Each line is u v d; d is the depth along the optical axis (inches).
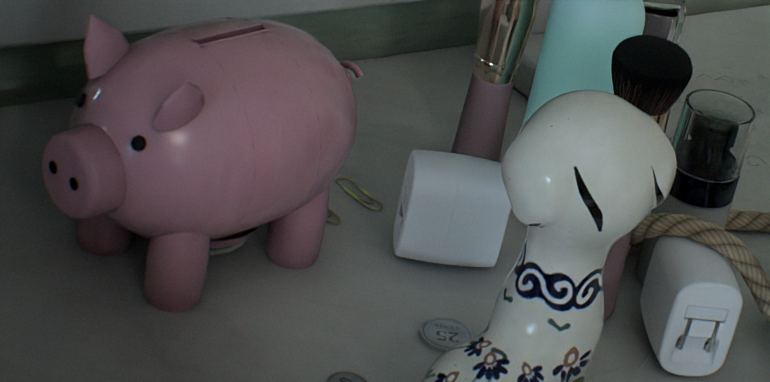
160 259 31.14
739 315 35.40
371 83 40.38
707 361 33.11
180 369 30.26
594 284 28.62
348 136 32.55
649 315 33.47
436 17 43.43
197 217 30.65
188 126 30.14
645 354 33.56
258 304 32.31
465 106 37.21
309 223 33.09
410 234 33.95
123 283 31.99
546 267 28.29
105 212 30.45
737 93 43.96
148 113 30.11
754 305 35.84
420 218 33.81
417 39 43.39
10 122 35.76
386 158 37.69
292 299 32.67
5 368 29.33
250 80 30.94
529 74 41.06
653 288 33.45
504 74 36.66
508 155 27.61
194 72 30.58
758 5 50.44
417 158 33.92
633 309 34.78
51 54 37.49
